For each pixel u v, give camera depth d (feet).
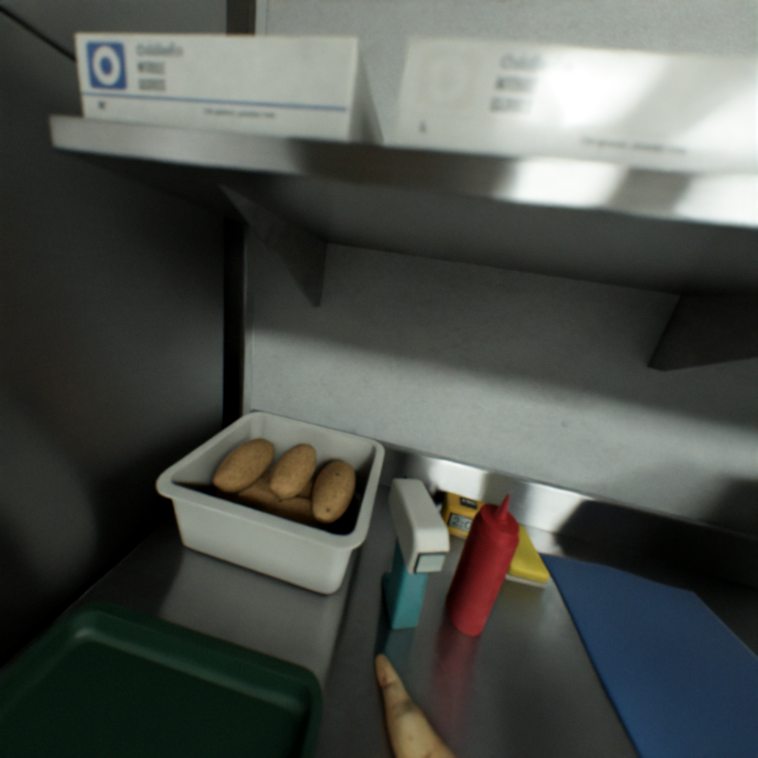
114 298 1.061
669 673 1.107
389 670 0.936
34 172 0.786
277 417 1.814
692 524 1.554
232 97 0.646
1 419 0.823
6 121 0.718
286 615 1.090
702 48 1.178
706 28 1.161
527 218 0.634
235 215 1.245
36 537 0.970
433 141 0.583
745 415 1.486
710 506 1.638
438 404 1.809
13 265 0.783
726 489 1.597
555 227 0.665
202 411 1.677
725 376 1.459
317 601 1.154
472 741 0.854
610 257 0.867
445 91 0.558
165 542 1.287
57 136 0.698
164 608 1.049
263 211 0.993
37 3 0.729
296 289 1.801
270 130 0.646
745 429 1.502
